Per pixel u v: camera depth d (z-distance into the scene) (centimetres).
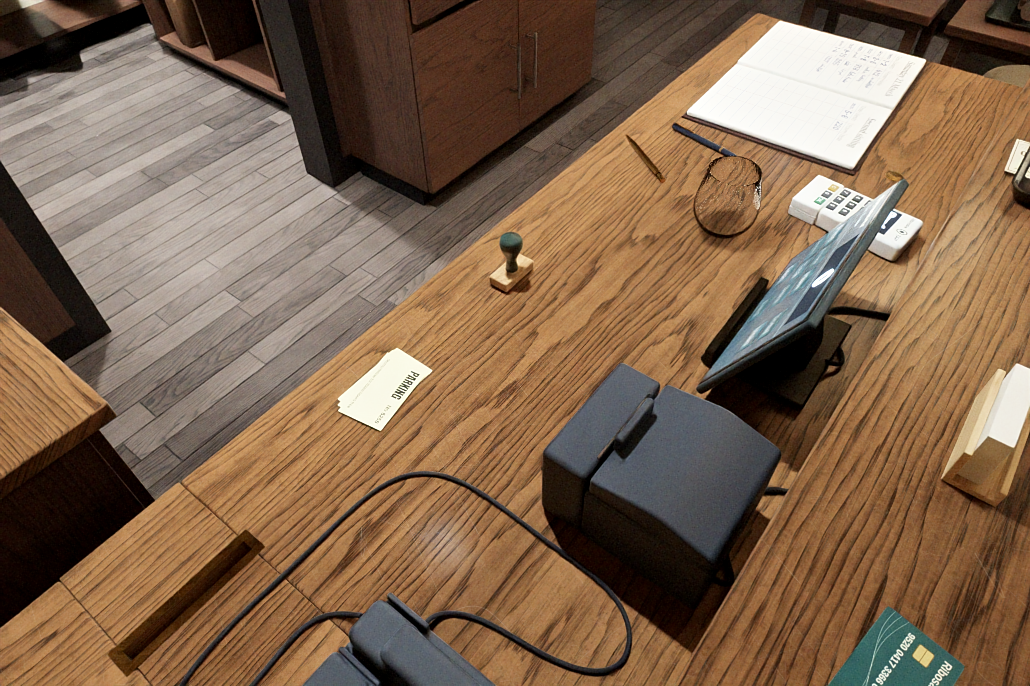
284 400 83.8
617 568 69.6
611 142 119.3
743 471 63.7
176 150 278.3
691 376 85.6
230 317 217.3
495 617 66.5
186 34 313.1
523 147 277.3
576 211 107.0
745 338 80.1
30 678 63.3
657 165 114.7
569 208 107.5
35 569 87.8
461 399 83.6
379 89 226.8
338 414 82.3
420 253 236.1
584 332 90.5
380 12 204.8
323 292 224.3
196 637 65.6
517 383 85.1
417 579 69.1
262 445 79.6
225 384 199.9
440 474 76.3
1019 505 53.4
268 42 276.4
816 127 119.3
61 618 66.9
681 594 65.4
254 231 244.7
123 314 218.7
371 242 240.1
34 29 323.6
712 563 58.8
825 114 122.0
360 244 239.5
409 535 72.1
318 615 66.8
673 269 98.2
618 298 94.5
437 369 86.7
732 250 100.7
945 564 50.4
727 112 122.7
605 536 68.0
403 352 88.4
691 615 66.5
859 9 272.8
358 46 220.3
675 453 64.0
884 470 55.6
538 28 248.9
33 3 343.4
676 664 63.6
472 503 74.5
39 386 85.5
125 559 70.7
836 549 51.2
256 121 291.8
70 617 66.9
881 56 134.7
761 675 45.6
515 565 69.9
